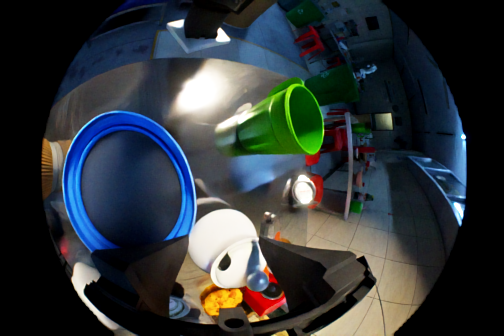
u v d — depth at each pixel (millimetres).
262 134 138
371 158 2664
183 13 428
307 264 51
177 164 128
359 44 2070
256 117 138
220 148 170
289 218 284
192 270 150
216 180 171
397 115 2982
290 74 1389
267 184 230
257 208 220
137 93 92
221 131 169
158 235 121
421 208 451
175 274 59
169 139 112
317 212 1144
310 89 1534
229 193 185
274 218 233
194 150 149
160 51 499
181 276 138
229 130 176
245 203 204
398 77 2019
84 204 52
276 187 245
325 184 1770
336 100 1412
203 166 158
